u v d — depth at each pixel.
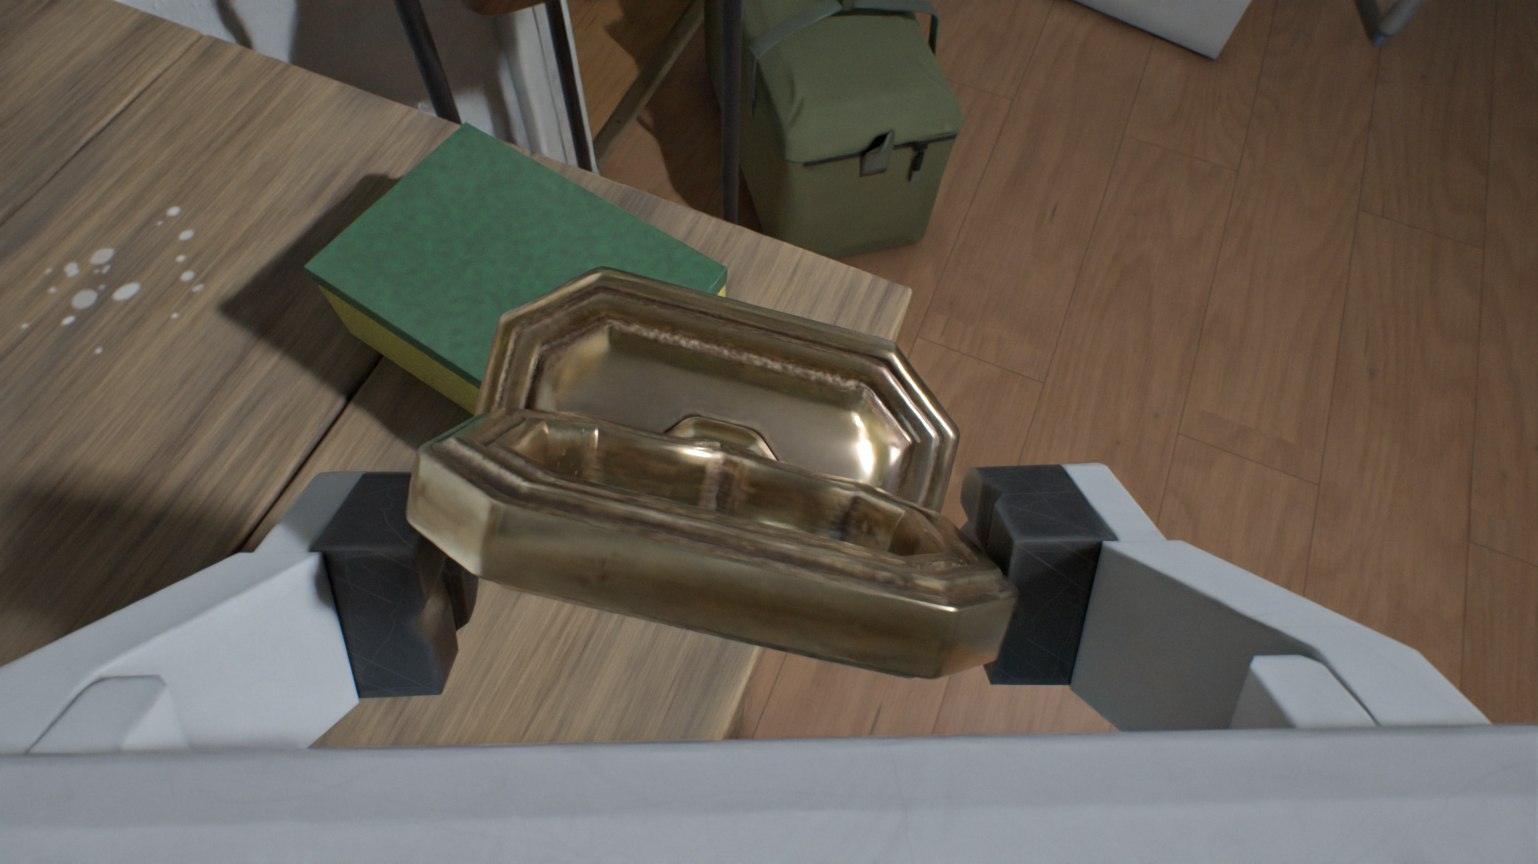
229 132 0.305
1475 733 0.051
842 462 0.117
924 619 0.069
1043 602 0.085
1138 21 1.595
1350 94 1.544
